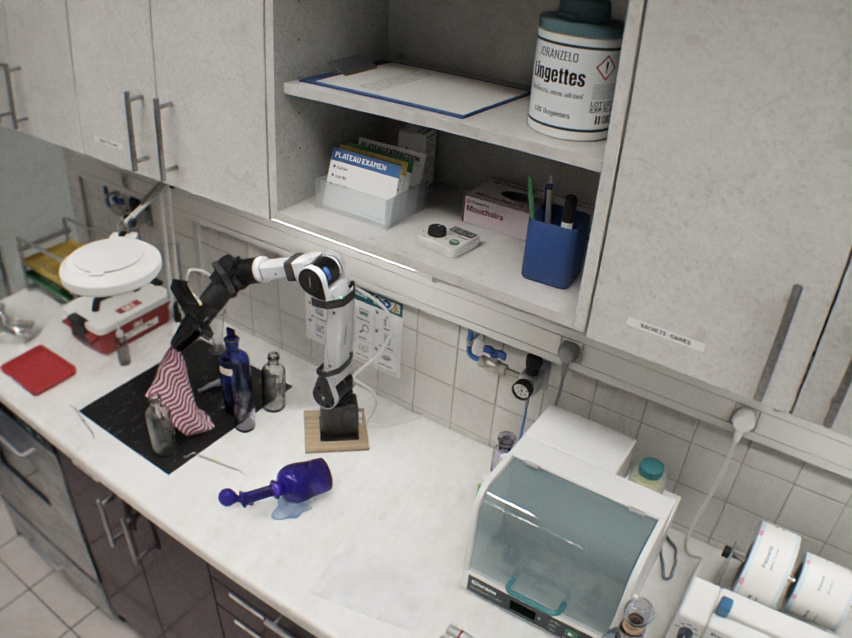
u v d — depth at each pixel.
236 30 1.134
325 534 1.426
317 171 1.314
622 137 0.872
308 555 1.376
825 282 0.796
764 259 0.828
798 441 1.195
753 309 0.861
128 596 1.898
